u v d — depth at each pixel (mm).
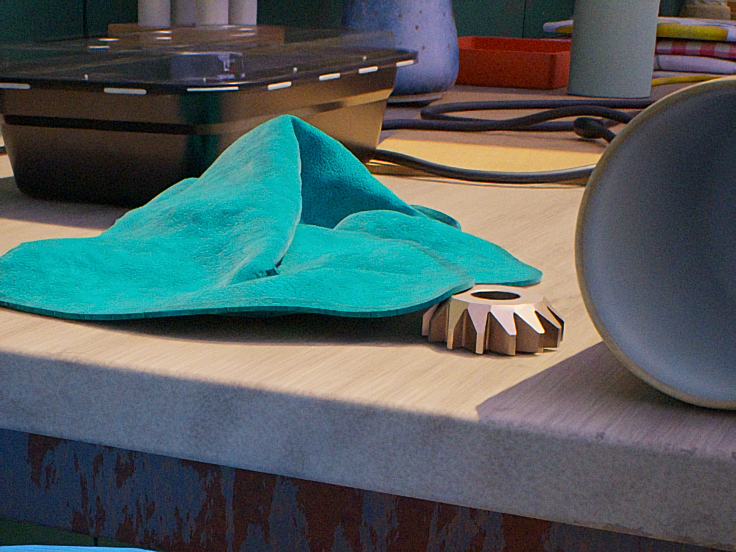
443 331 463
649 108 386
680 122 413
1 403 454
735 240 479
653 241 448
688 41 1575
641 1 1234
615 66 1249
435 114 997
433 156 843
